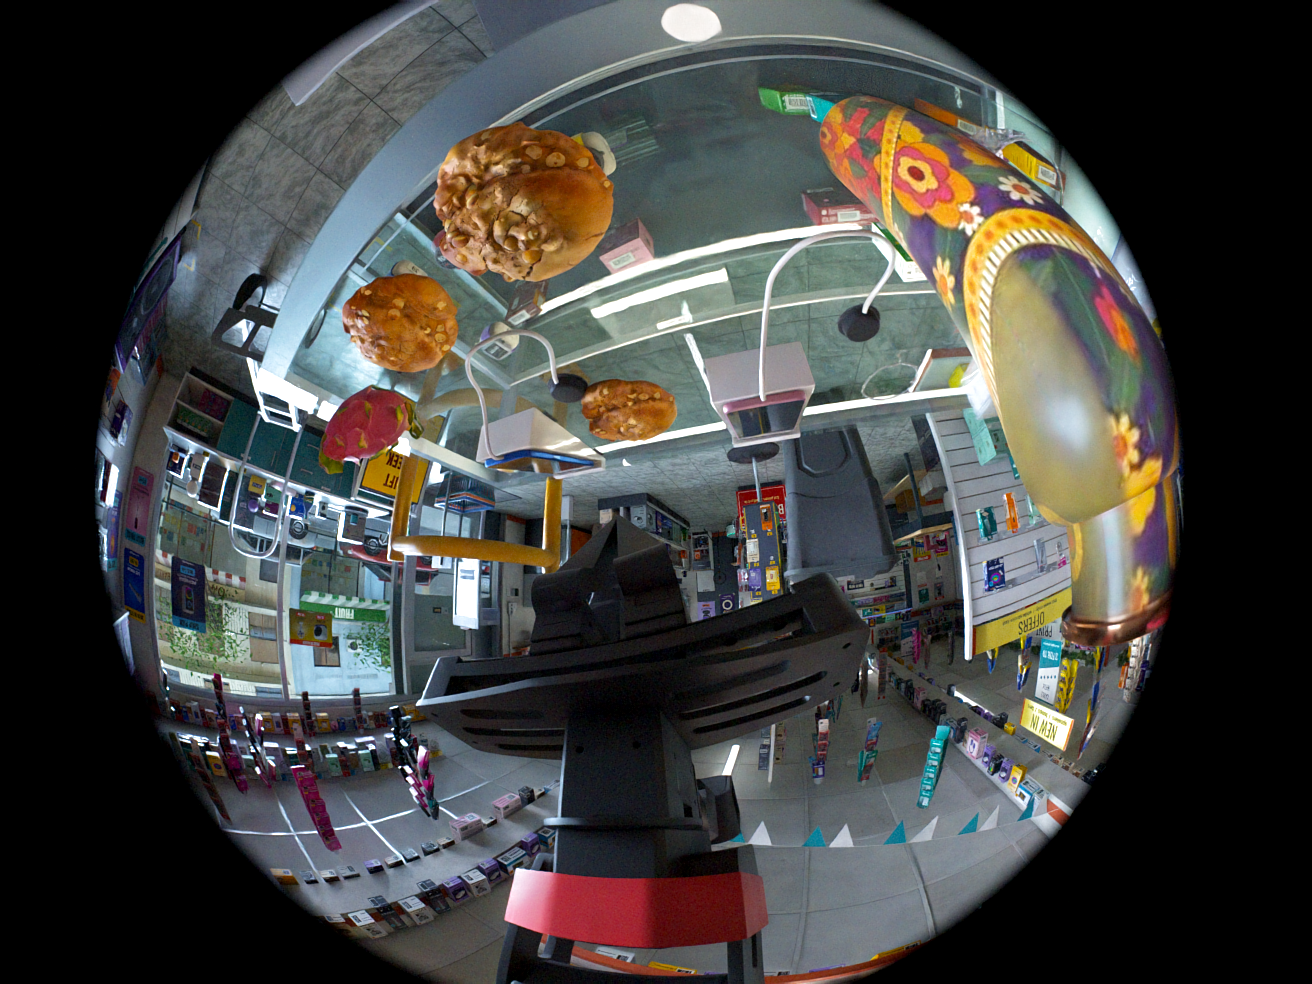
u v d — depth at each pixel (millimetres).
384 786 1227
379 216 117
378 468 1472
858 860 632
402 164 89
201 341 563
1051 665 870
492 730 91
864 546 1416
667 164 385
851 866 609
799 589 88
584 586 115
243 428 1210
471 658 3705
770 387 251
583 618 106
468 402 1258
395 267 318
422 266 934
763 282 1140
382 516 2965
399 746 1411
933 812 692
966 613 1146
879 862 536
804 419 422
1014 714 1043
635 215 492
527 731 90
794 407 269
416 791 1021
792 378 245
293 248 564
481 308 1221
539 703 75
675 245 563
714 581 5962
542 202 117
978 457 1256
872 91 142
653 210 482
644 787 56
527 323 761
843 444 1689
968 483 1309
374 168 83
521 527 5119
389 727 2217
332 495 2011
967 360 1214
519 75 59
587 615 111
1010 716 1064
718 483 3665
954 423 1419
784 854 911
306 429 1833
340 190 467
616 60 58
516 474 605
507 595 4538
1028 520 1039
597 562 134
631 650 89
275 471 1509
